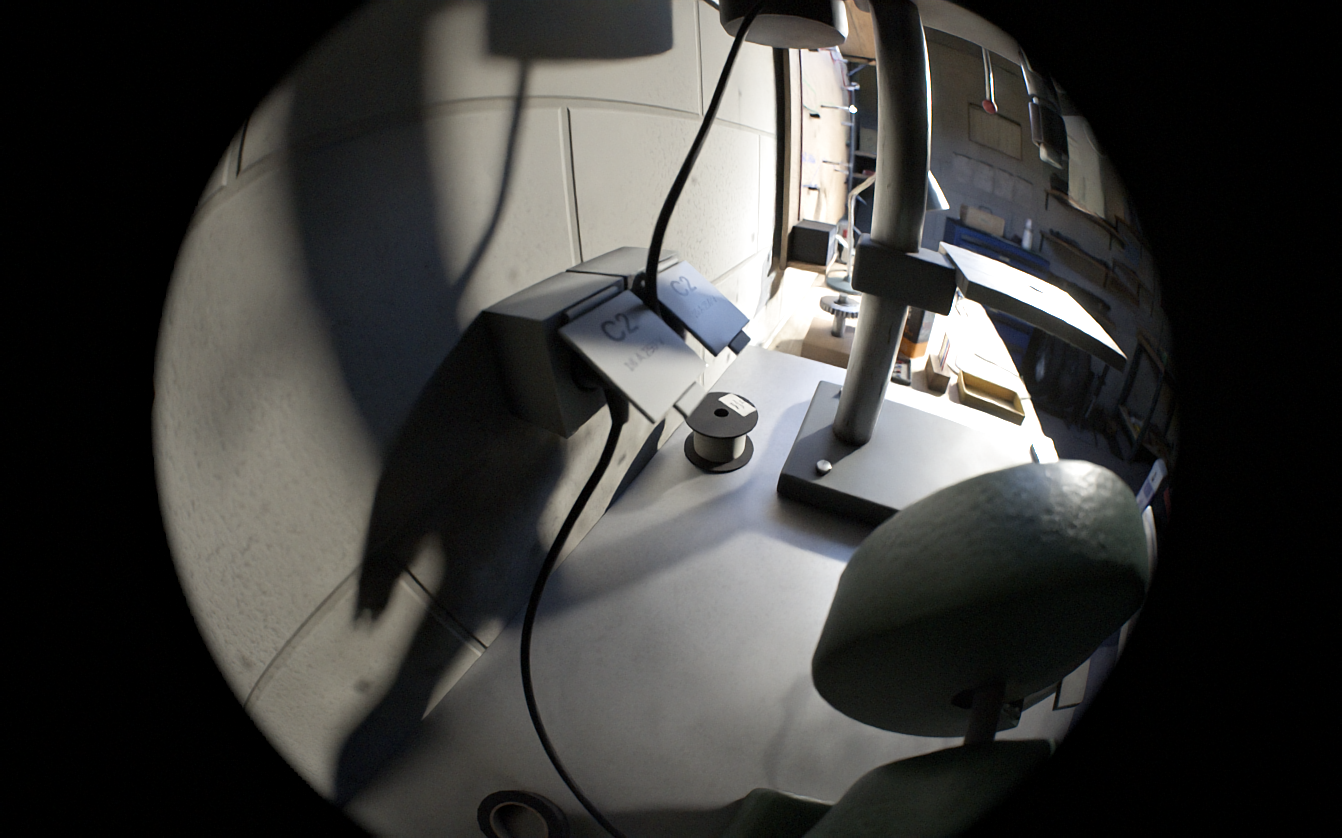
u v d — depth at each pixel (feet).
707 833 0.464
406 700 0.599
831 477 1.194
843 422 1.291
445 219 0.503
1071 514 0.215
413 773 0.495
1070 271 4.855
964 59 3.544
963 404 1.995
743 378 1.856
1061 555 0.194
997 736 0.453
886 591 0.346
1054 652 0.200
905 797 0.177
